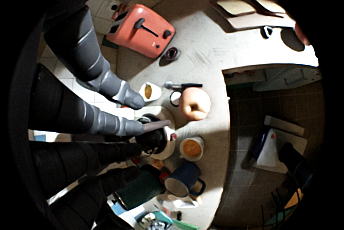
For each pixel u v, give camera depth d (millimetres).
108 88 67
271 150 416
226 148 202
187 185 181
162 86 316
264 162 450
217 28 168
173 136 270
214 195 214
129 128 115
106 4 178
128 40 190
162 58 305
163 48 274
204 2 151
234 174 846
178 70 272
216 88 210
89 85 52
